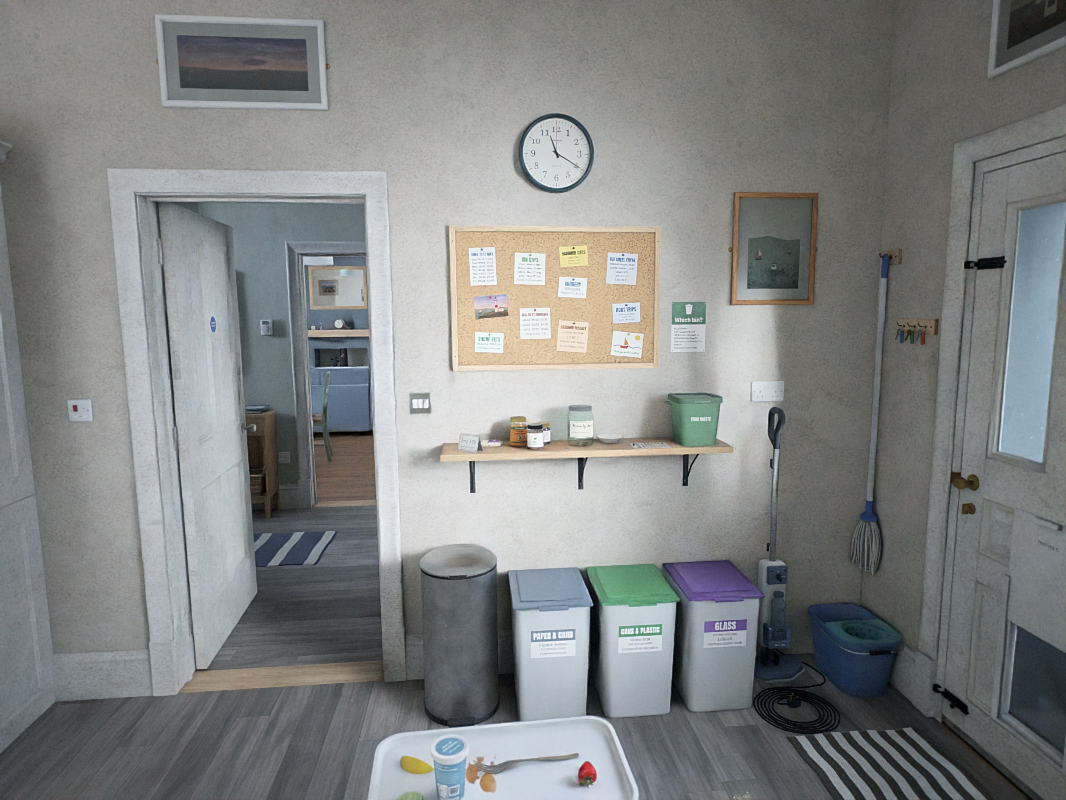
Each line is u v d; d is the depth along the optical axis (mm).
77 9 2495
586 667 2622
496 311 2784
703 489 2994
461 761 1158
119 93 2546
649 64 2728
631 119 2750
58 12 2490
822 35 2783
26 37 2490
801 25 2769
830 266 2917
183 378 2859
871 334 2978
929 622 2647
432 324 2778
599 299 2823
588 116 2731
